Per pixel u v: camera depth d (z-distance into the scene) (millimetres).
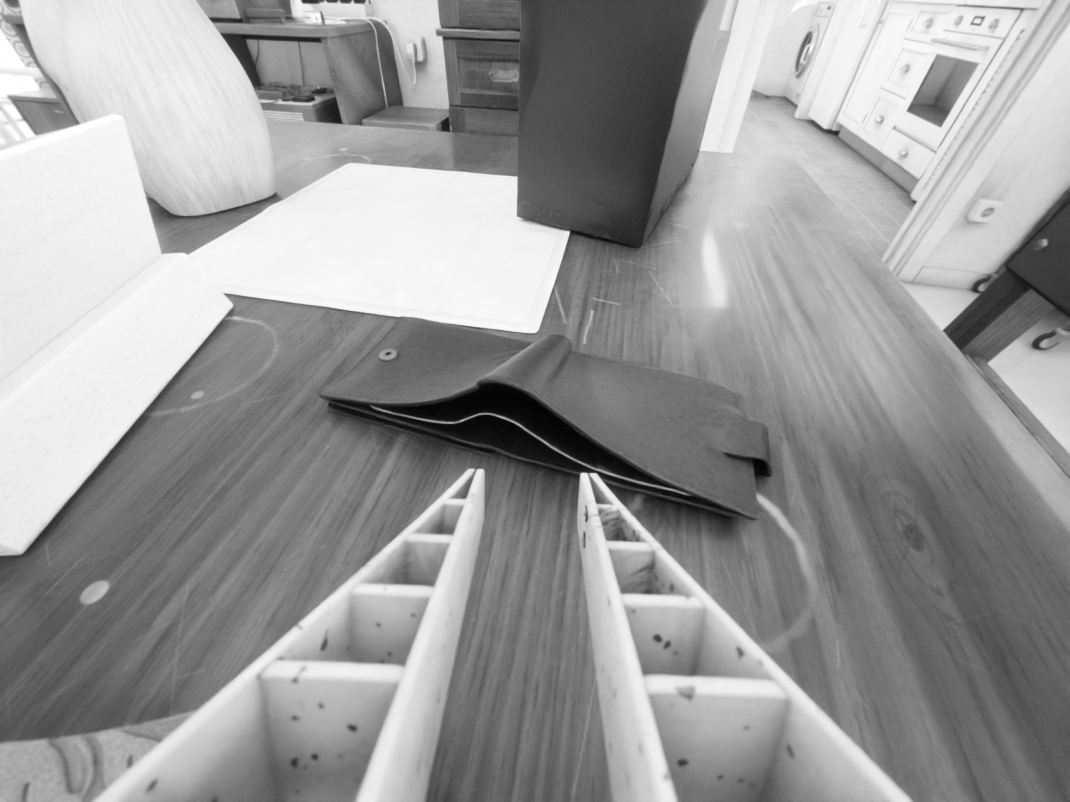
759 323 250
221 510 156
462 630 128
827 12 4118
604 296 268
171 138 302
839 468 175
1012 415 199
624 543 77
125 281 204
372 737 51
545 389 151
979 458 180
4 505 139
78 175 168
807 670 122
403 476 168
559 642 126
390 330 230
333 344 228
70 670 119
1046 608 136
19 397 149
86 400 168
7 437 144
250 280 271
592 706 115
